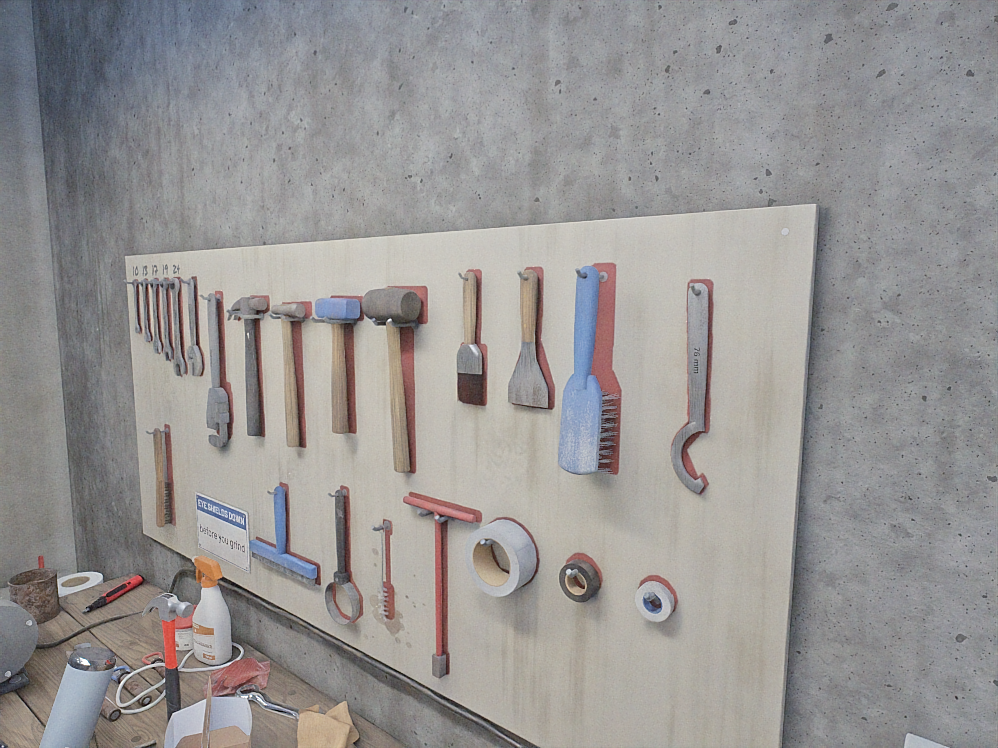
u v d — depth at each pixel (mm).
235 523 1580
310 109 1280
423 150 1098
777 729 792
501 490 1036
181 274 1639
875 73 680
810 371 748
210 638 1528
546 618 1003
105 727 1322
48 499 2323
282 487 1438
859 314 711
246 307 1409
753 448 778
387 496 1215
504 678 1071
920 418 684
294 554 1434
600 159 891
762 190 762
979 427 653
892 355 695
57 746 1121
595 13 874
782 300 741
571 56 904
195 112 1558
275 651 1564
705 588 833
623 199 875
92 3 1860
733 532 803
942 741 700
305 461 1373
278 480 1447
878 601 726
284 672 1518
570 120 914
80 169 2031
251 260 1430
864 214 698
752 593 796
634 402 872
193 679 1488
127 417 1986
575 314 852
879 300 697
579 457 855
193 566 1799
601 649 944
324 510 1347
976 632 671
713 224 782
